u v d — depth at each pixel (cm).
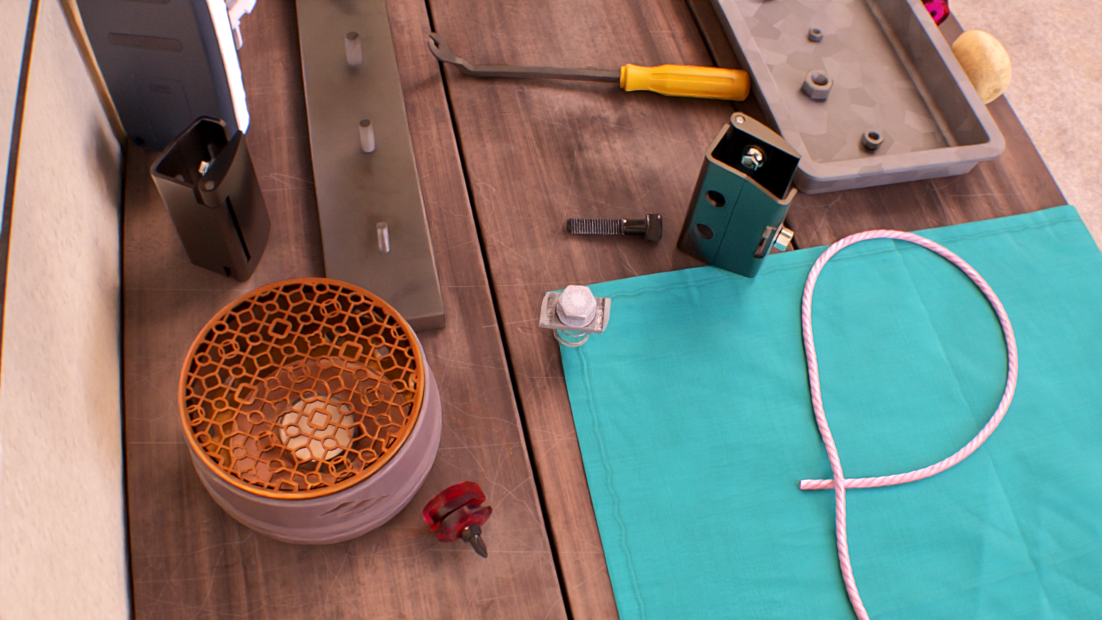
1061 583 48.2
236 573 46.4
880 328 55.5
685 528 48.9
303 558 47.0
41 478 37.7
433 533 48.1
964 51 62.8
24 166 41.3
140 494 48.1
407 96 62.5
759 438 51.6
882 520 49.6
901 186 61.2
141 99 54.8
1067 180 175.4
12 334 37.1
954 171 61.1
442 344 53.5
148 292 54.1
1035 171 62.8
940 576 48.2
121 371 52.8
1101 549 49.2
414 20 66.1
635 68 62.5
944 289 57.2
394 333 48.3
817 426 52.1
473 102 62.5
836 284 56.9
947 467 51.0
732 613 46.8
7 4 40.6
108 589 43.3
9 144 39.4
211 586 46.0
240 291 54.5
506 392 52.3
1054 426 53.0
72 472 41.6
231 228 50.7
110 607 43.0
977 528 49.6
